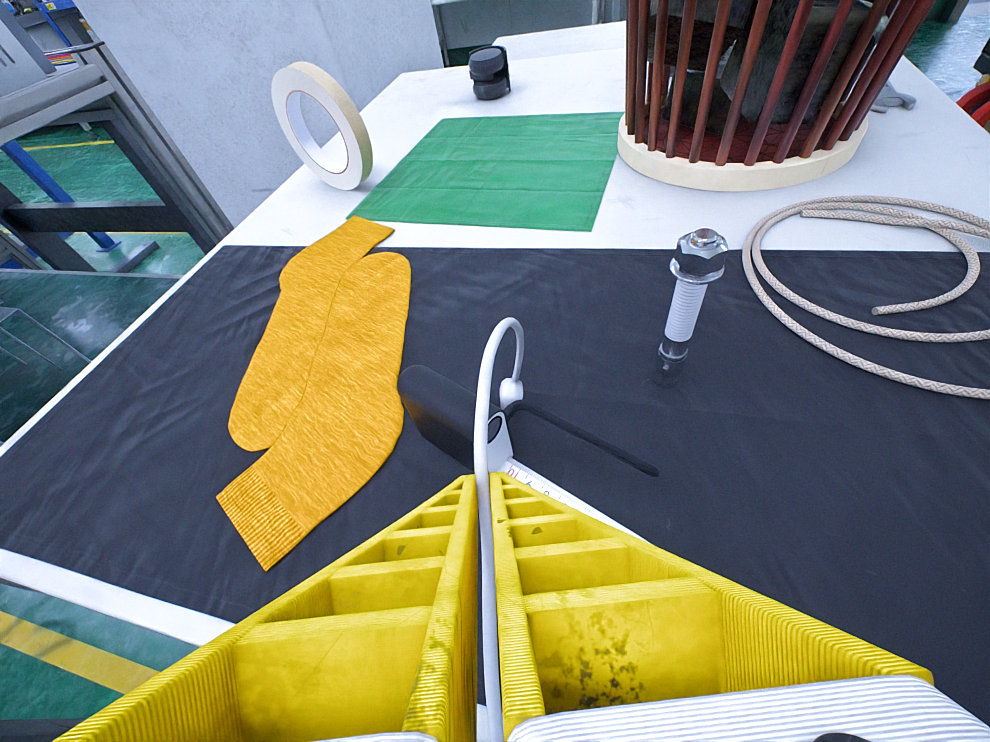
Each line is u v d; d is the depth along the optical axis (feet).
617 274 0.996
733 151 1.242
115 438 0.905
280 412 0.866
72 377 2.246
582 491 0.671
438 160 1.561
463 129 1.725
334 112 1.277
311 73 1.233
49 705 2.793
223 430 0.872
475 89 1.882
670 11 1.010
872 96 1.025
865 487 0.610
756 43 0.899
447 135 1.710
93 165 10.340
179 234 7.093
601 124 1.550
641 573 0.166
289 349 0.992
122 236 7.396
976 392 0.660
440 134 1.729
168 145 1.941
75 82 1.594
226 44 2.448
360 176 1.429
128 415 0.945
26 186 10.088
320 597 0.165
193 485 0.795
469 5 9.543
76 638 3.047
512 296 1.004
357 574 0.171
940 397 0.680
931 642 0.491
